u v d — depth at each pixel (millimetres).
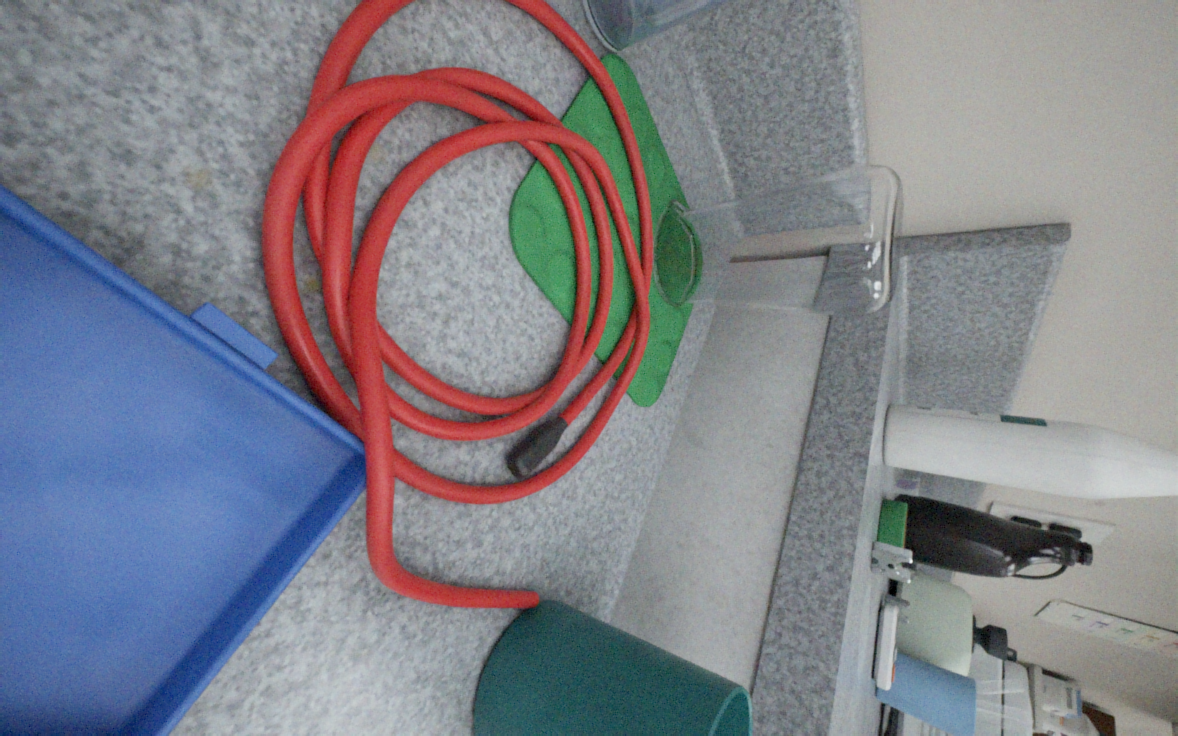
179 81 111
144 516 104
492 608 205
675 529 346
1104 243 329
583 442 242
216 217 118
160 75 108
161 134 109
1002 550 525
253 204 124
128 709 106
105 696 103
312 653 145
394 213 147
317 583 144
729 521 329
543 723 176
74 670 98
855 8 261
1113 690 1376
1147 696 1286
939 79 286
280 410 121
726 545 321
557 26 203
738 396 382
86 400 94
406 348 163
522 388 210
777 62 293
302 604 141
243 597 117
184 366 105
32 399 89
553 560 237
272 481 122
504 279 197
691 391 408
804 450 327
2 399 86
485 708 193
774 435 348
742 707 193
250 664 131
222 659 107
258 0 122
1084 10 237
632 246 258
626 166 260
